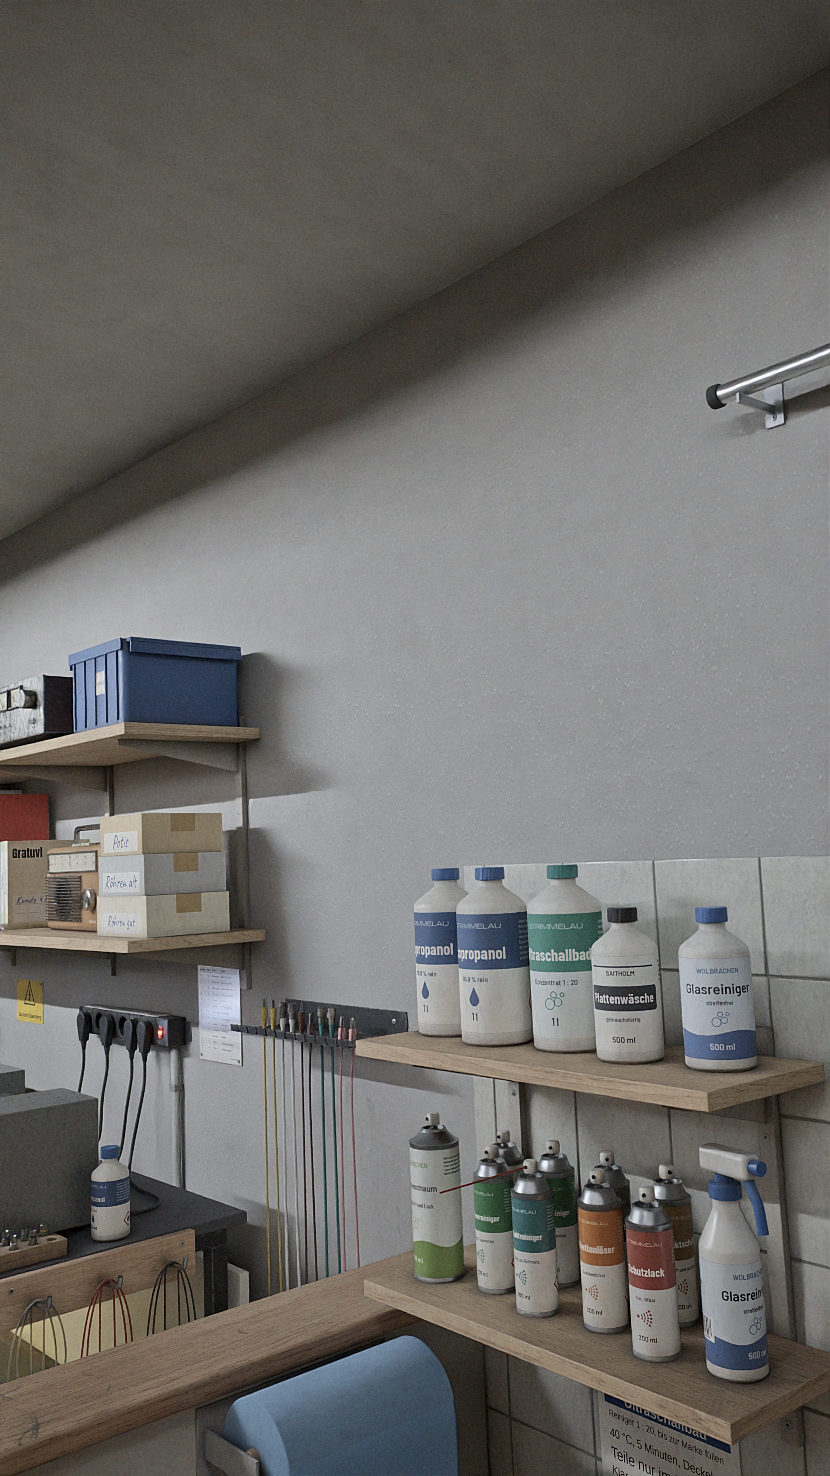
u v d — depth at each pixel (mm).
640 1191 1328
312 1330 1546
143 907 2051
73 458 2567
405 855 1893
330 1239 2007
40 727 2238
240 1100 2227
